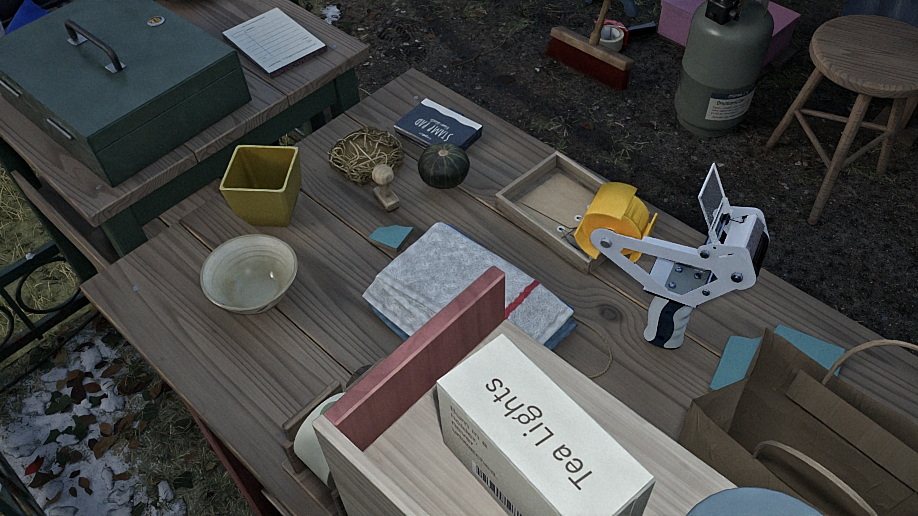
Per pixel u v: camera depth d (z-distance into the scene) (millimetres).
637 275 820
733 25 2125
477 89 2603
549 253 1017
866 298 1998
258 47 1219
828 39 1956
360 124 1204
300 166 1056
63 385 1910
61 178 1055
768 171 2306
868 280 2035
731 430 767
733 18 2084
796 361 643
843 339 917
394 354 460
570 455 388
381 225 1060
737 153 2361
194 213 1087
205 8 1313
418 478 462
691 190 2267
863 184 2259
